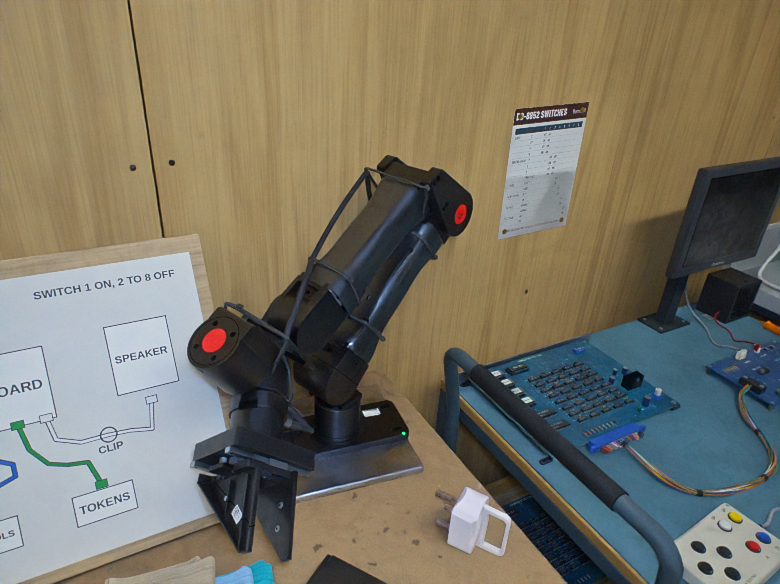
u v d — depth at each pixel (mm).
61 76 561
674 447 862
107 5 553
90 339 610
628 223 1092
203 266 665
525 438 864
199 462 557
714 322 1205
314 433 765
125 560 611
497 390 770
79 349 605
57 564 585
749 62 1051
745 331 1178
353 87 709
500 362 1010
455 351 851
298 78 671
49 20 537
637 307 1237
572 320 1145
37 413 585
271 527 543
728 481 807
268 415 579
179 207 672
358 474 718
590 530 727
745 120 1124
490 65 789
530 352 1039
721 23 971
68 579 589
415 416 836
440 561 627
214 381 560
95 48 564
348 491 707
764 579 649
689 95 1013
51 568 582
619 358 1068
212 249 714
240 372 552
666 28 916
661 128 1017
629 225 1097
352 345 686
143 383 629
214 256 720
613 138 970
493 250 951
